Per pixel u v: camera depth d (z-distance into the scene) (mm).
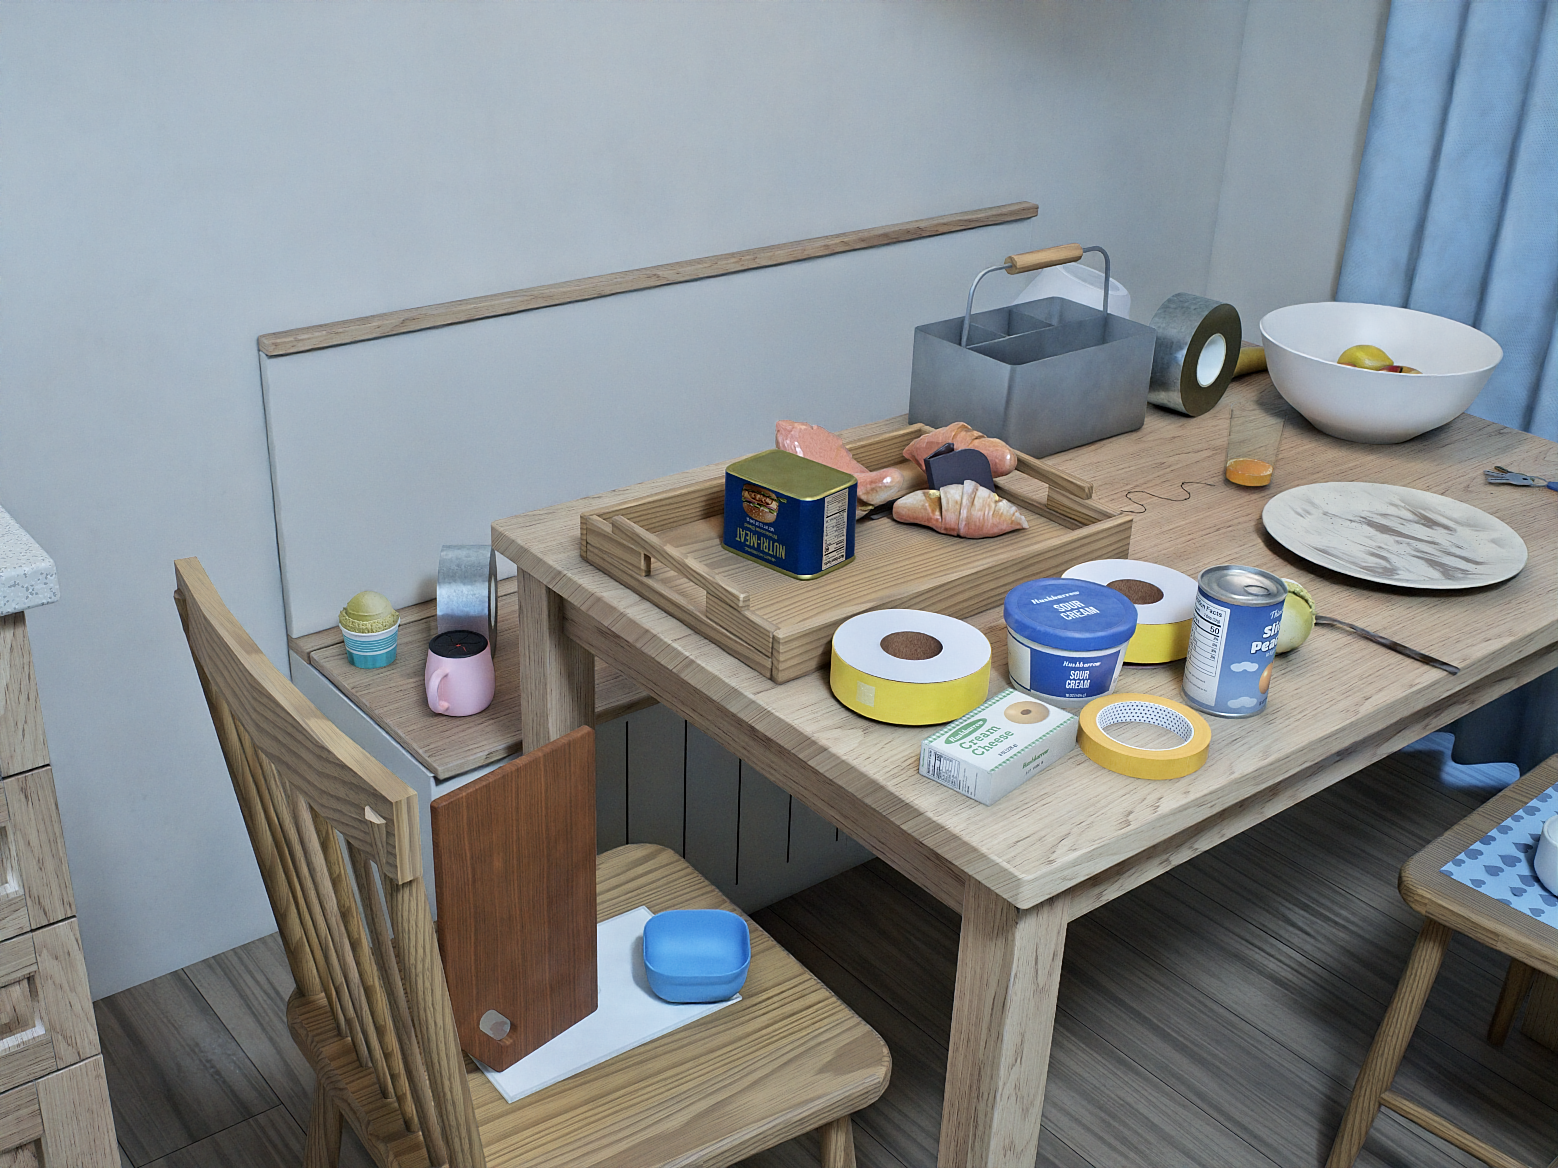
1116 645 1472
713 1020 1590
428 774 1983
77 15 1808
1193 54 2929
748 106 2390
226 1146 2038
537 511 1842
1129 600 1521
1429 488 1986
